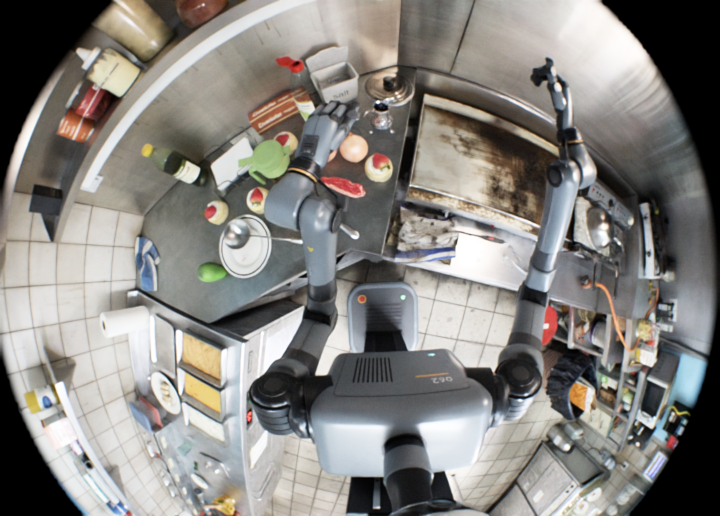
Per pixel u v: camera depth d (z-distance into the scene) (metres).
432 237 0.828
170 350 0.683
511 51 0.334
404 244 0.882
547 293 0.427
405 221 0.842
